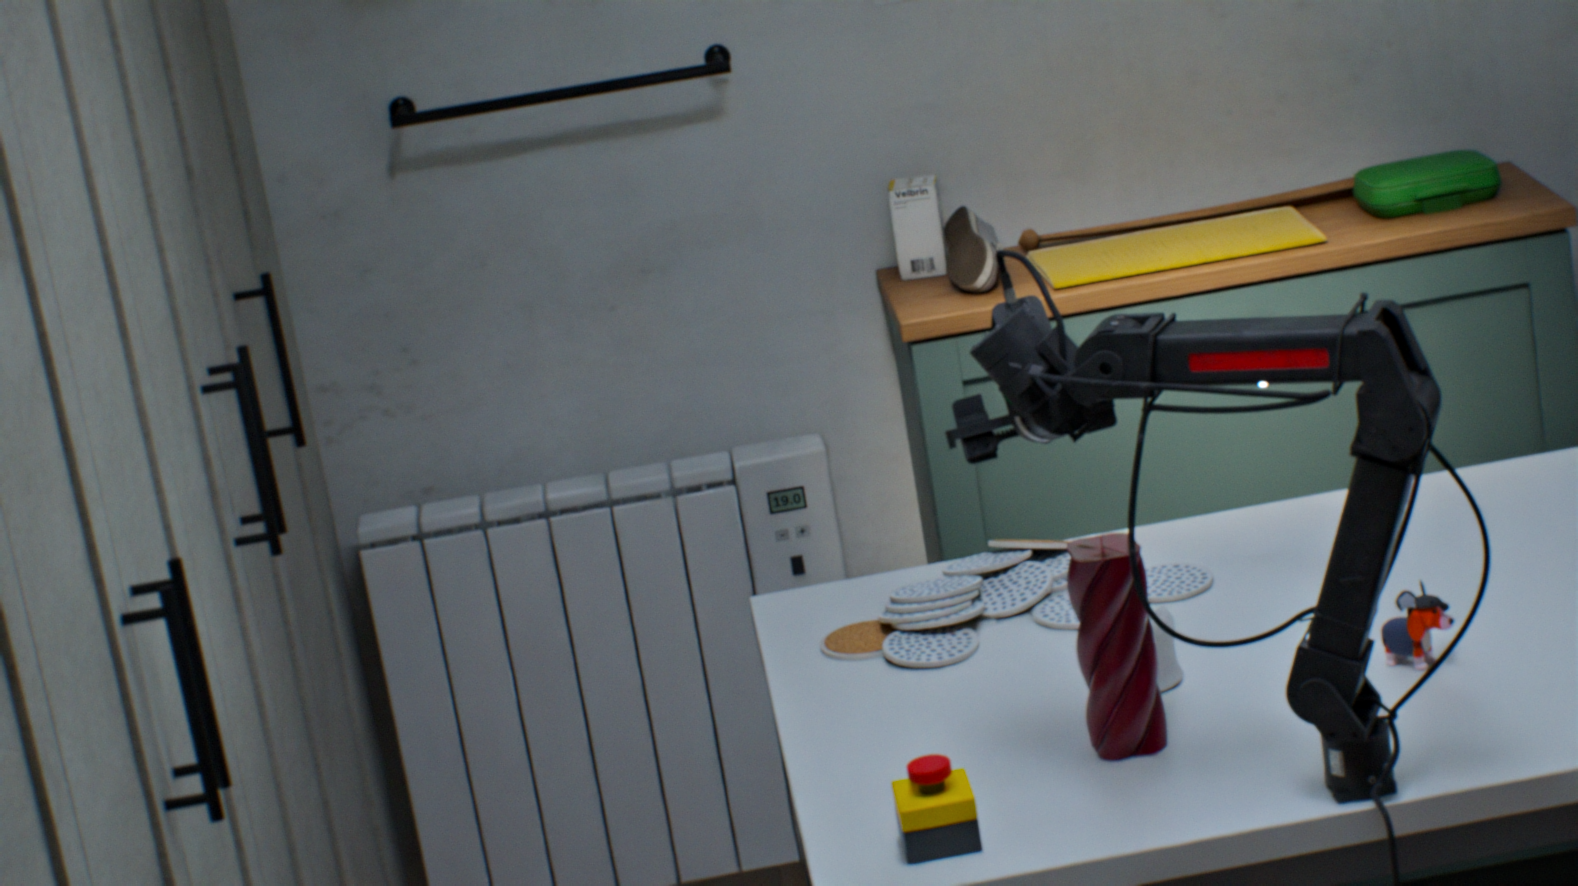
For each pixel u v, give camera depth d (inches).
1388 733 112.53
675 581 161.68
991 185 162.58
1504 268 155.14
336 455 162.25
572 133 159.34
